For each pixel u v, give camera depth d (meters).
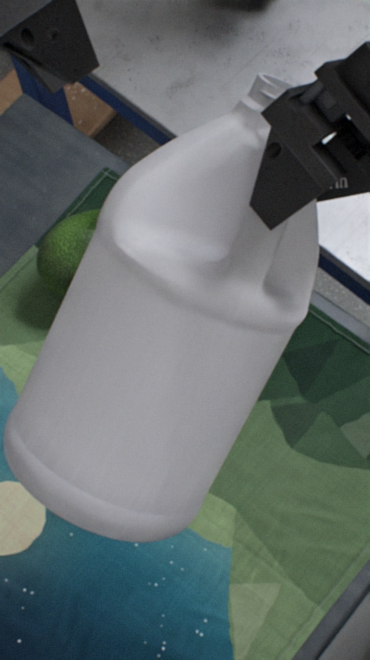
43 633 0.920
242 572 0.930
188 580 0.930
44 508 0.960
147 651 0.911
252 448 0.969
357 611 0.987
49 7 0.565
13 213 1.071
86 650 0.914
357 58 0.564
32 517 0.957
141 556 0.940
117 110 1.309
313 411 0.978
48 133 1.102
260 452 0.967
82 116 1.917
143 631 0.917
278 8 1.293
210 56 1.274
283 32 1.280
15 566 0.942
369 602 1.032
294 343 1.002
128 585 0.932
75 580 0.934
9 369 1.007
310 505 0.947
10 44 0.582
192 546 0.940
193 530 0.945
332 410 0.977
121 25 1.298
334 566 0.927
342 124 0.599
